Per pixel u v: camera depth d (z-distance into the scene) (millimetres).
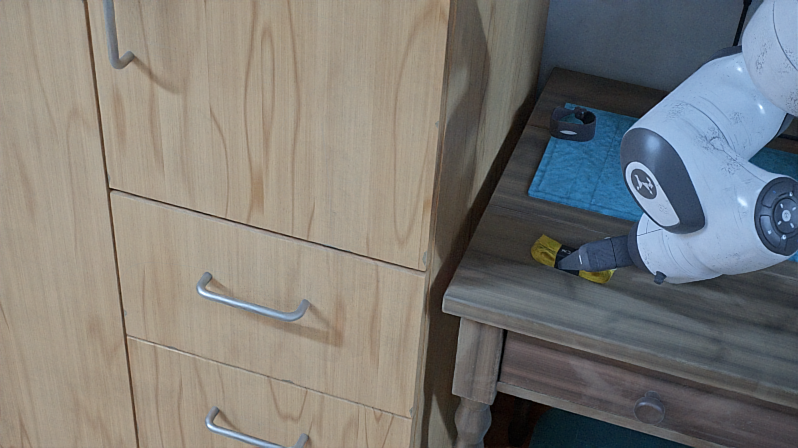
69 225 1490
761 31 889
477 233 1444
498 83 1475
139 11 1260
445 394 1682
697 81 1122
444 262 1424
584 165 1562
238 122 1303
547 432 1931
